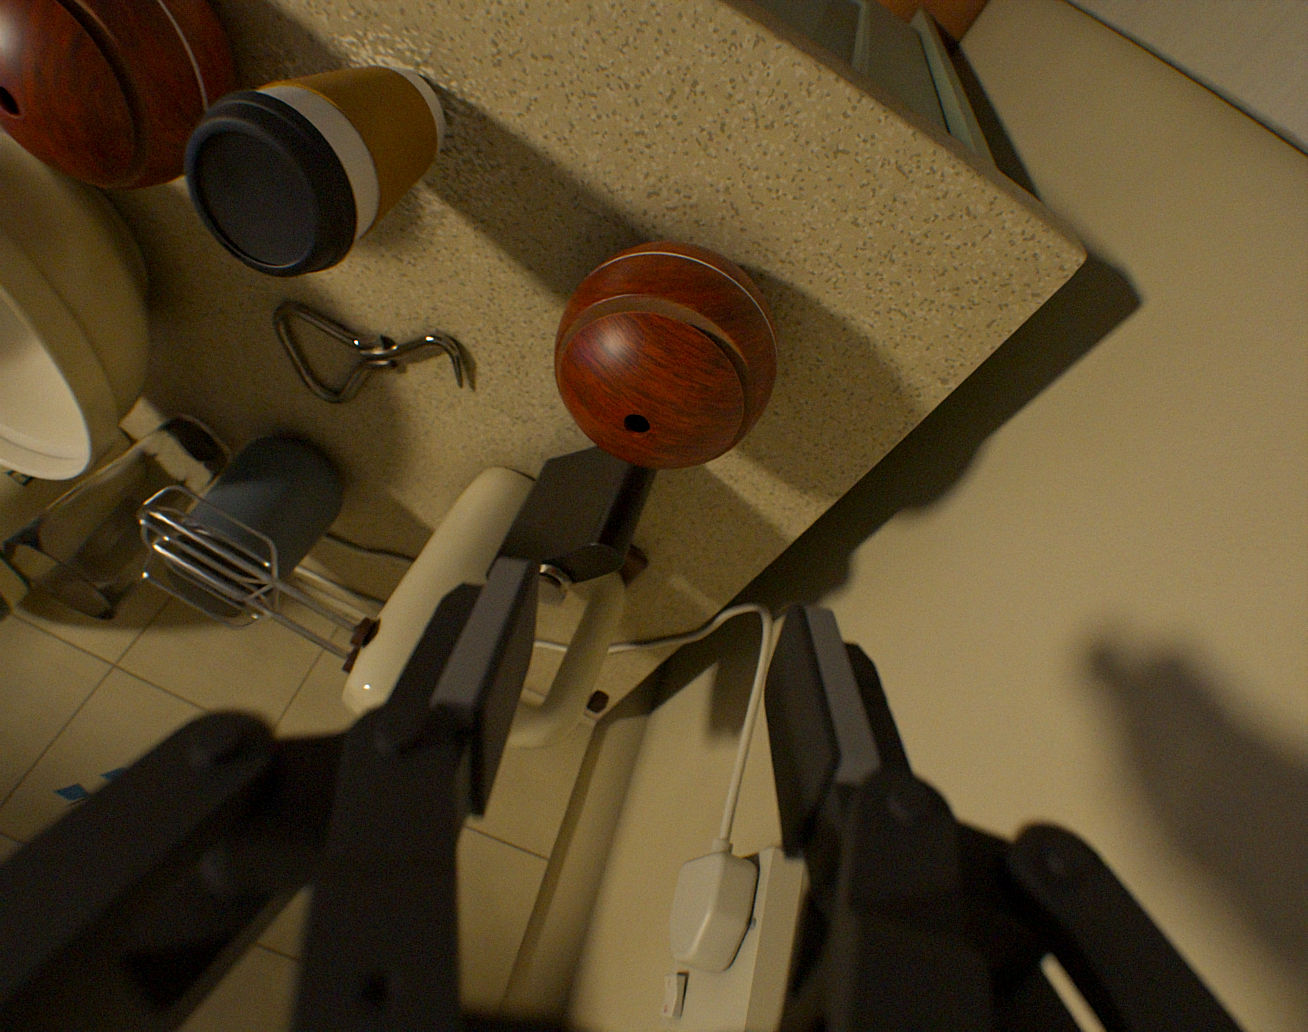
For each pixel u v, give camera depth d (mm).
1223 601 201
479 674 83
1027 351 381
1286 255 232
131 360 348
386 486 494
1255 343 230
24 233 277
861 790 75
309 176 203
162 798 58
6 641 503
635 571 468
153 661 550
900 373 323
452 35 253
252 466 435
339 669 622
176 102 238
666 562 479
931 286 287
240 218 220
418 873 53
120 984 52
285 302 382
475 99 272
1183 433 247
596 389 261
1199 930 163
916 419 341
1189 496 232
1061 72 506
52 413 409
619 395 257
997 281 277
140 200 348
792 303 311
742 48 235
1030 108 535
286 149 197
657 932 469
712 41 236
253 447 450
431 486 481
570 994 559
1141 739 207
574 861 630
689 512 435
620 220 300
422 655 90
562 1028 50
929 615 357
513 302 347
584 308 259
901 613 384
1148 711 210
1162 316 285
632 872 570
